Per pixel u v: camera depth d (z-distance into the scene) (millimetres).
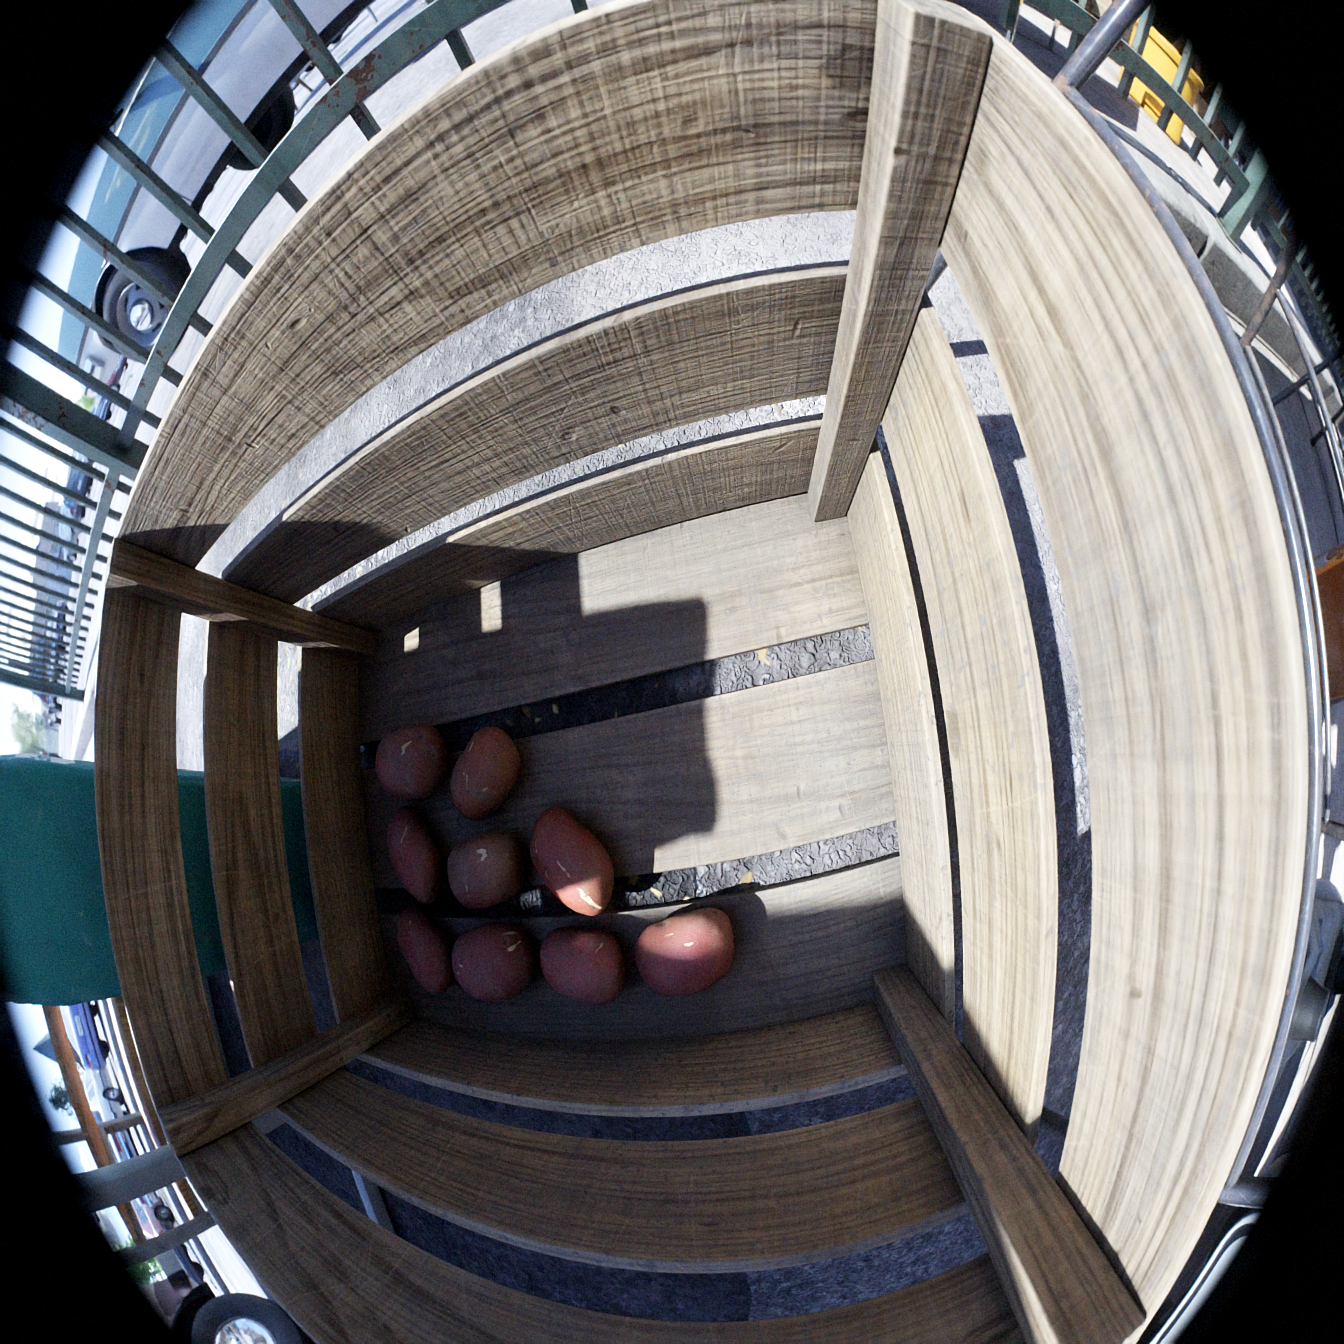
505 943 303
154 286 163
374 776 373
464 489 239
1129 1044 57
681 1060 273
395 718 374
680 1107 225
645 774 328
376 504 221
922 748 230
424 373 425
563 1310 94
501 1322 83
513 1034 326
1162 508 51
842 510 309
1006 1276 56
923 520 188
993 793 151
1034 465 98
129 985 84
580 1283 294
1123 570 68
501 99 71
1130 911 67
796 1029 279
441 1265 103
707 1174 168
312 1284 59
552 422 209
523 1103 241
